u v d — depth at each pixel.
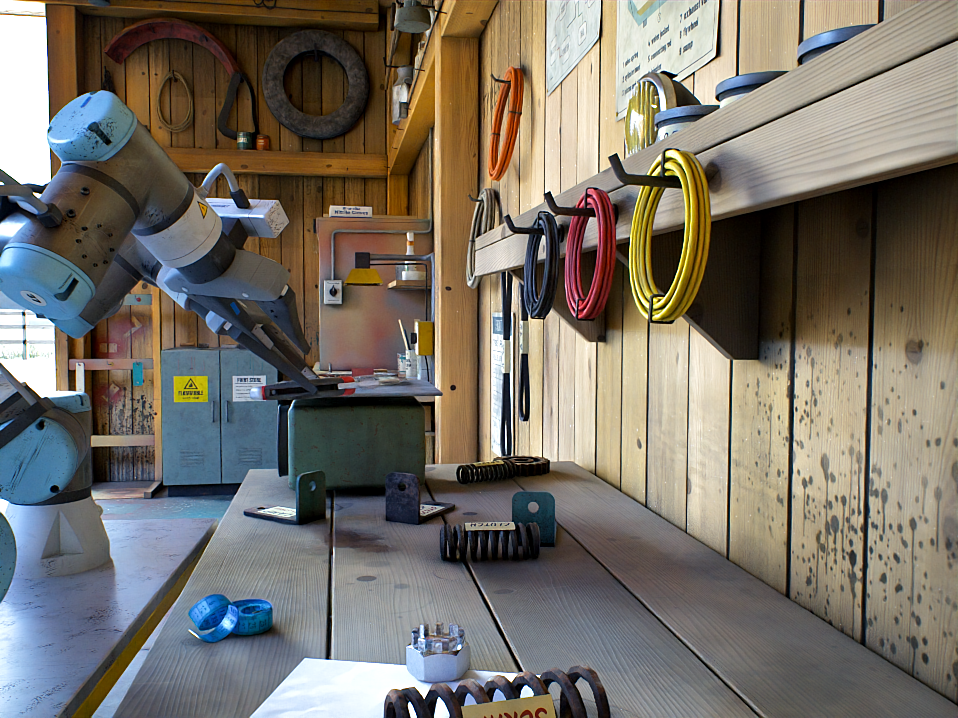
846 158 0.458
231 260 0.750
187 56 5.824
